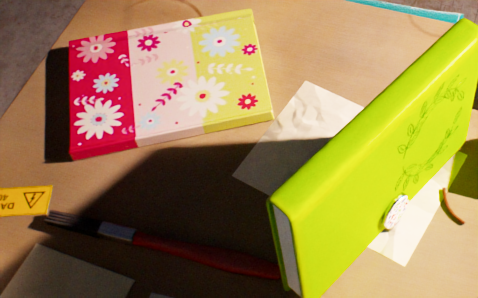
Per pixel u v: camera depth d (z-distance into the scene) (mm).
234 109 718
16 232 654
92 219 650
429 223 663
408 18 815
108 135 699
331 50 786
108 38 775
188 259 640
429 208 672
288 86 756
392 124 536
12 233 654
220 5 824
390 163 574
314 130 723
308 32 801
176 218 664
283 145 712
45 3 1863
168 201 674
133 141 698
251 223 661
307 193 497
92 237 652
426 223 662
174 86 735
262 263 627
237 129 723
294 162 700
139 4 824
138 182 686
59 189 681
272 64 773
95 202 673
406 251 646
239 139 716
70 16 1837
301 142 714
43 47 1775
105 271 631
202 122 710
